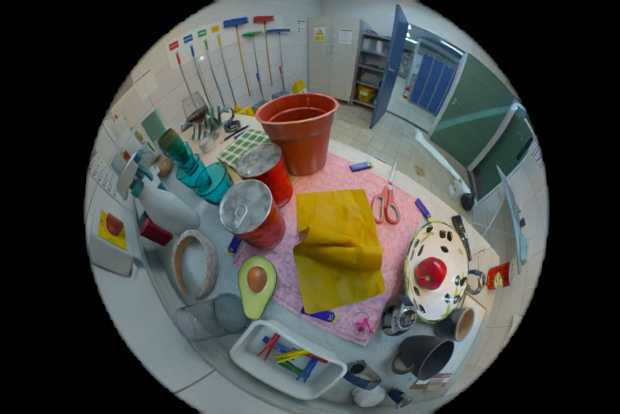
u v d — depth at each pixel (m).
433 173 1.601
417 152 1.767
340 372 0.133
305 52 1.504
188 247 0.270
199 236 0.248
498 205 0.777
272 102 0.265
